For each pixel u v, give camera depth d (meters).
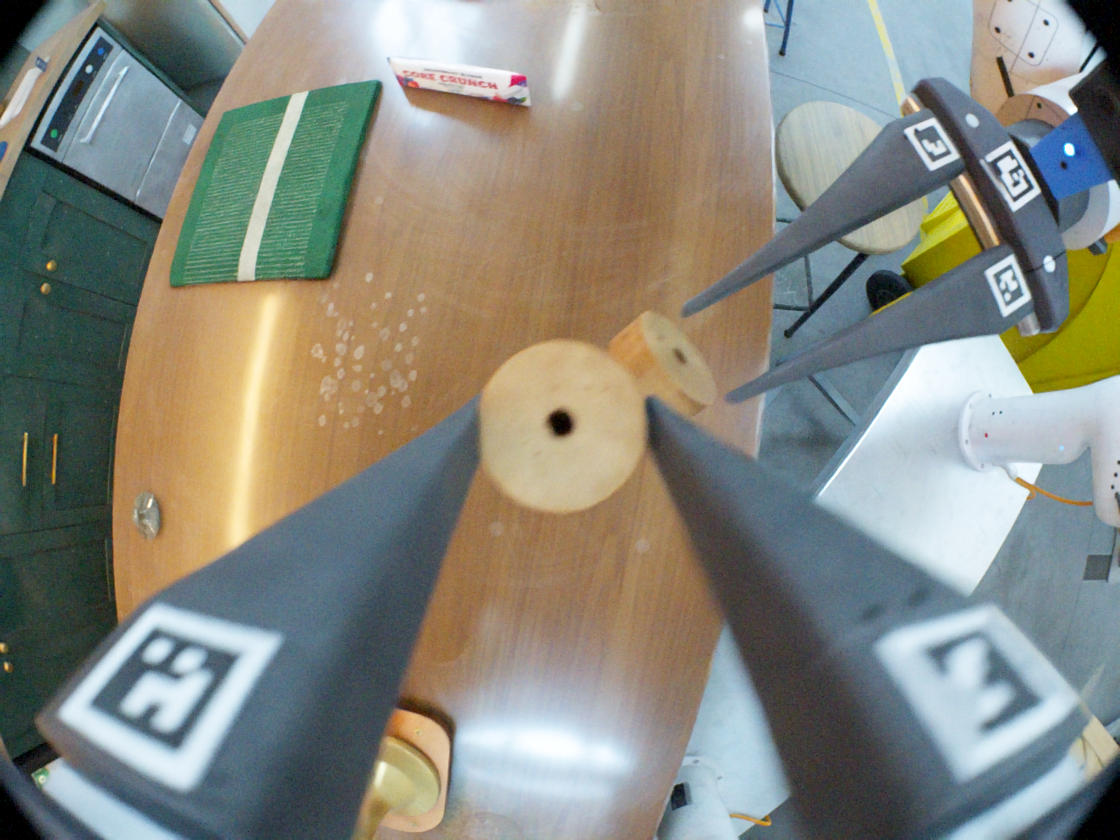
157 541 0.384
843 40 1.340
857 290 1.303
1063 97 0.079
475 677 0.366
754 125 0.376
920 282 1.057
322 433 0.380
